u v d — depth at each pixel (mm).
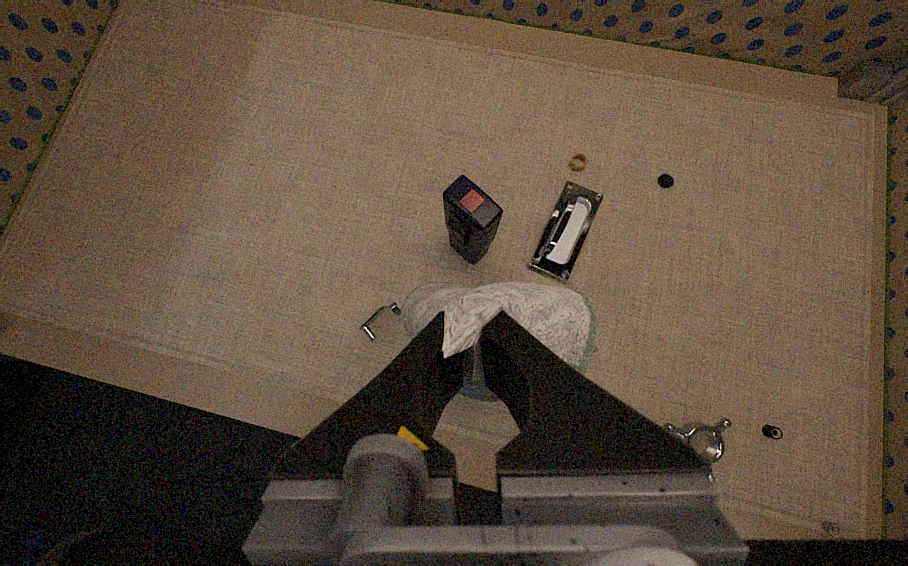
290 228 502
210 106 546
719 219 481
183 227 508
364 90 542
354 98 539
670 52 536
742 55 519
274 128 535
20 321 491
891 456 411
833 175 487
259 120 538
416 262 485
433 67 545
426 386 99
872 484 413
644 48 539
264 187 516
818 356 441
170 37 575
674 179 494
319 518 62
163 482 1107
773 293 459
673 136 507
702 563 53
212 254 499
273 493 66
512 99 529
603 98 523
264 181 518
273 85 550
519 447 70
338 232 498
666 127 510
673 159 500
